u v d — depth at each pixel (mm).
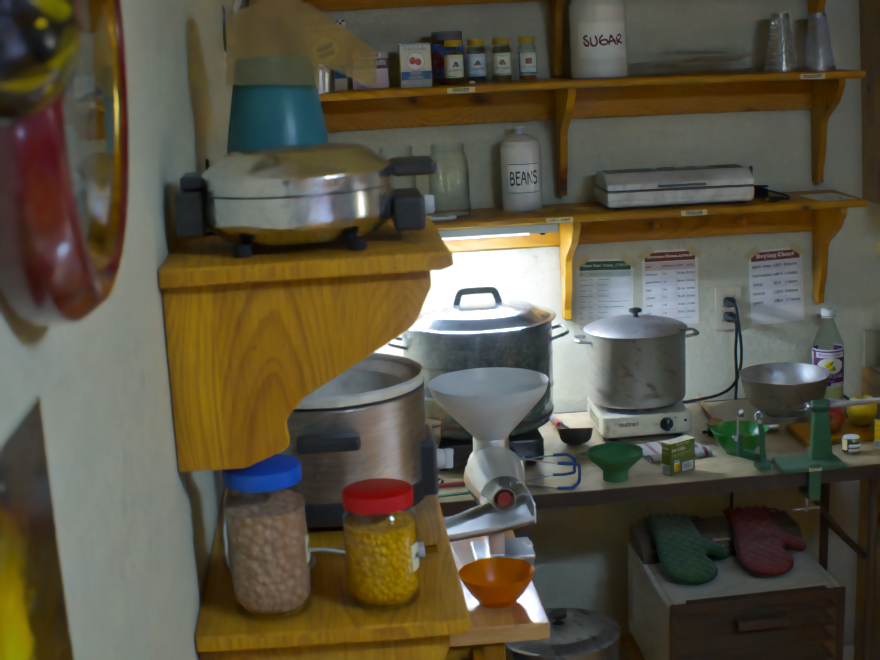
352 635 1513
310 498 1791
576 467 3228
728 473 3121
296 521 1531
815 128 3617
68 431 901
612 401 3409
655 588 3346
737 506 3832
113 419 1087
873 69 3547
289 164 1450
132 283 1243
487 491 2540
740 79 3370
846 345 3776
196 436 1476
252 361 1467
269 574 1524
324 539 1789
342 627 1513
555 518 3787
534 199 3500
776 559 3382
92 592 936
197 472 1681
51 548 806
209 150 2157
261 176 1442
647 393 3382
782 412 3495
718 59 3597
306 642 1509
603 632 3369
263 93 1818
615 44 3382
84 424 960
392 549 1538
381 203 1498
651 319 3442
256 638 1503
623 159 3623
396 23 3504
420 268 1445
